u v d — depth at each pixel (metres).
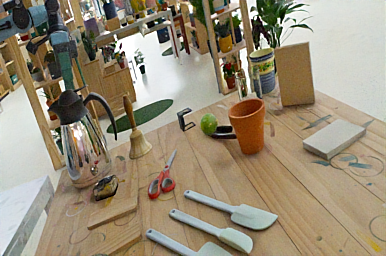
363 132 0.786
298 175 0.741
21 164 4.022
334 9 5.592
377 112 2.523
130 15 5.498
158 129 1.224
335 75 3.330
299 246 0.577
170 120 3.709
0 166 4.198
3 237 0.968
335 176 0.701
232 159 0.884
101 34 5.480
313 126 0.897
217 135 1.000
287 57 0.996
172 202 0.805
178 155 1.001
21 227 1.006
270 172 0.783
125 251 0.709
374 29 4.115
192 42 6.529
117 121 4.239
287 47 0.986
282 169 0.778
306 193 0.684
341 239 0.563
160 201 0.825
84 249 0.760
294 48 0.977
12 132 5.429
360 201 0.622
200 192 0.803
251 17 7.385
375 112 2.531
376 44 3.681
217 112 1.184
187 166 0.928
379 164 0.691
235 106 0.906
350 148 0.766
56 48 1.013
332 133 0.813
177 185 0.862
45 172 3.577
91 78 4.524
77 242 0.791
